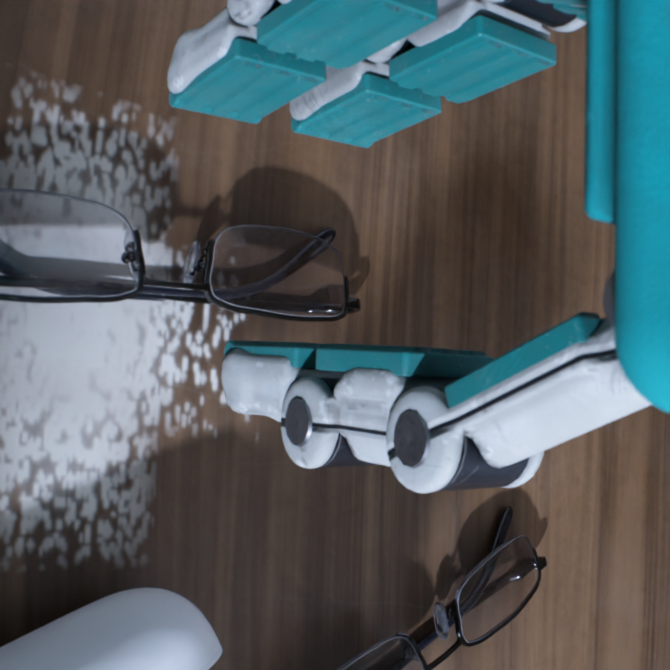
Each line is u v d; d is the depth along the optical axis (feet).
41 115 0.679
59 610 0.707
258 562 0.864
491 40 0.473
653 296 0.275
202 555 0.816
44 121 0.682
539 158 1.193
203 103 0.523
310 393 0.495
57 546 0.706
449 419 0.422
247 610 0.854
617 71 0.290
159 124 0.766
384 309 0.987
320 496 0.923
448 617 1.022
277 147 0.869
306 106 0.569
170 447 0.788
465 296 1.088
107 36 0.720
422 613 1.039
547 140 1.206
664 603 1.459
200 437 0.813
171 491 0.790
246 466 0.853
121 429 0.750
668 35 0.267
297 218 0.892
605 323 0.378
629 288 0.282
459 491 1.085
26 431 0.682
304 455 0.501
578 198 1.263
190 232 0.797
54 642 0.624
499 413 0.408
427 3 0.439
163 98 0.767
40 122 0.679
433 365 0.457
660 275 0.273
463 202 1.081
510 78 0.520
